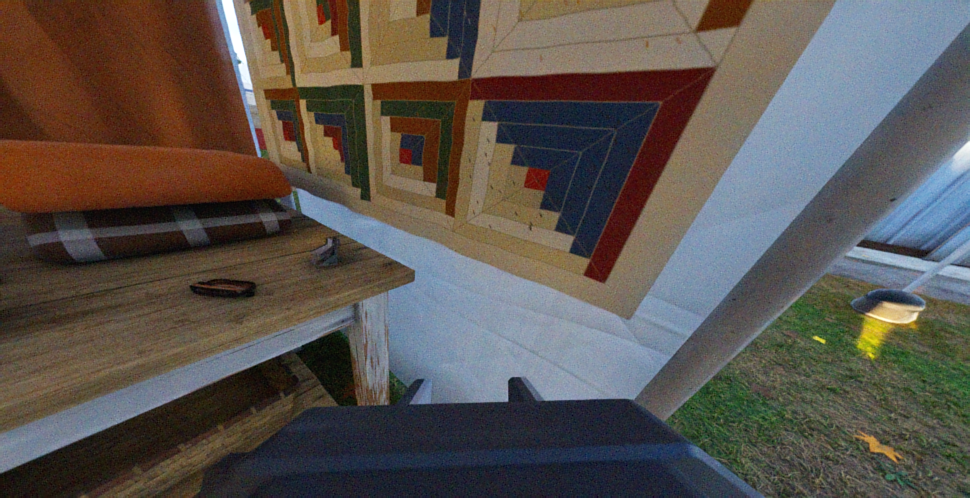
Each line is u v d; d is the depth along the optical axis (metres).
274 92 0.564
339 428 0.062
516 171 0.287
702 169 0.198
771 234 0.244
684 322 0.312
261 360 0.330
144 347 0.221
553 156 0.258
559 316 0.422
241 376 0.684
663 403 0.308
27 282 0.280
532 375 0.504
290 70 0.493
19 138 0.477
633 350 0.364
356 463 0.051
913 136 0.159
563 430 0.061
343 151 0.477
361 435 0.059
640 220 0.233
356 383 0.539
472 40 0.269
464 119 0.303
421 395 0.106
